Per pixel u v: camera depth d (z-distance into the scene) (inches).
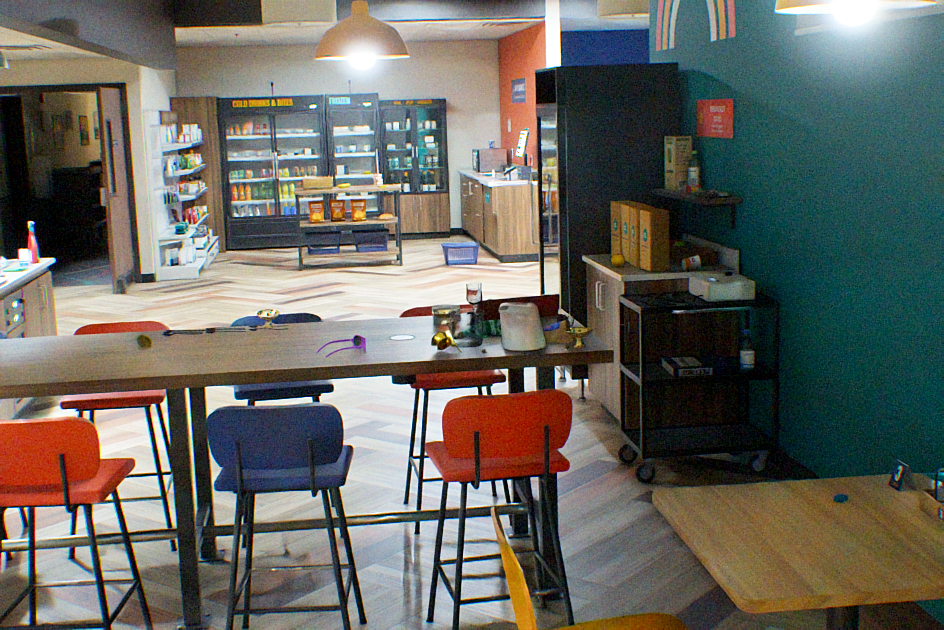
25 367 166.75
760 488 125.69
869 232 187.56
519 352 165.74
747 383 238.77
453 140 667.97
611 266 256.00
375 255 592.82
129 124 510.33
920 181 170.85
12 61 500.38
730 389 249.19
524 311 165.08
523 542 195.95
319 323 193.86
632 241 255.99
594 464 237.07
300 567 164.34
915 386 175.53
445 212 655.88
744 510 119.14
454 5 519.47
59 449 142.48
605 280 258.46
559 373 318.51
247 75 648.40
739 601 98.59
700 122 266.06
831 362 204.30
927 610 127.10
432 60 659.53
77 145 764.82
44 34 276.75
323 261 575.80
